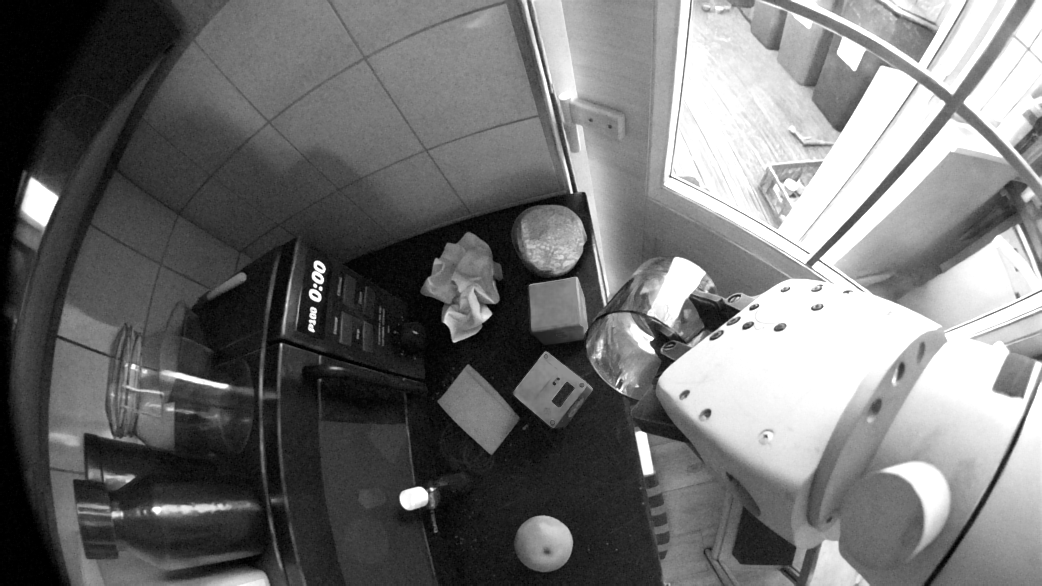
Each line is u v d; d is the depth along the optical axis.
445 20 0.205
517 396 0.367
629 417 0.417
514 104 0.328
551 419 0.358
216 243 0.302
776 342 0.119
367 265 0.510
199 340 0.205
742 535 0.952
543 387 0.368
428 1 0.179
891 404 0.067
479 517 0.389
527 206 0.512
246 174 0.247
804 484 0.072
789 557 0.872
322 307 0.250
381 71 0.229
